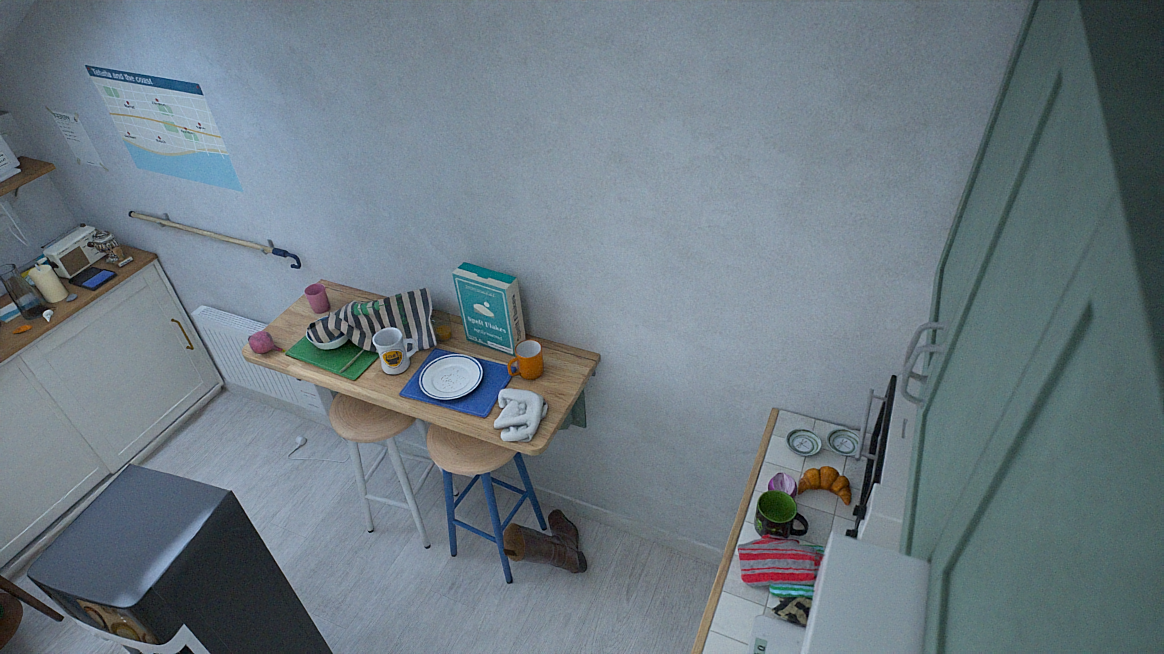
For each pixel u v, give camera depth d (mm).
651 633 2464
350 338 2200
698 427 2230
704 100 1550
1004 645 516
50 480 2775
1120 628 353
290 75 2003
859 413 1925
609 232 1887
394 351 2111
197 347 3228
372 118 1978
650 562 2669
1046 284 656
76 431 2817
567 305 2127
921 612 769
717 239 1761
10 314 2636
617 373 2227
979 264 1004
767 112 1509
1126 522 358
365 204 2214
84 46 2292
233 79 2107
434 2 1671
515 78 1710
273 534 2832
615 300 2034
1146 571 326
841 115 1450
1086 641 387
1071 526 449
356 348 2259
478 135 1864
